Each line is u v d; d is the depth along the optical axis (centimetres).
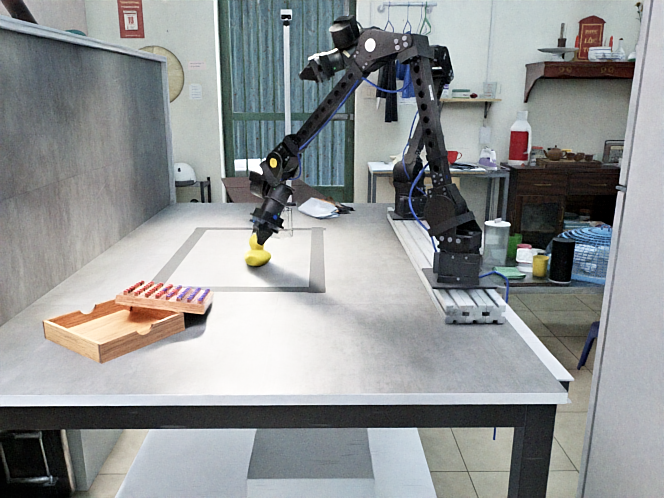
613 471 148.2
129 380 91.6
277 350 102.6
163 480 166.2
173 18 411.7
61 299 127.6
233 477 167.6
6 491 193.9
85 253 153.3
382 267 152.4
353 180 462.4
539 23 416.7
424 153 417.2
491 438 228.2
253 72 676.5
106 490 197.3
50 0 355.7
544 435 91.4
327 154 707.4
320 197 323.3
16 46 118.5
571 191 406.9
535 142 439.1
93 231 158.7
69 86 143.5
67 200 142.4
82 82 151.4
